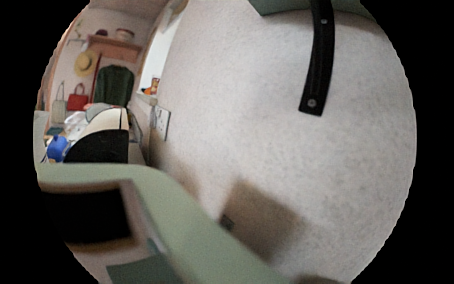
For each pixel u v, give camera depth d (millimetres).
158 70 967
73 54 662
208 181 199
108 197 50
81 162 166
